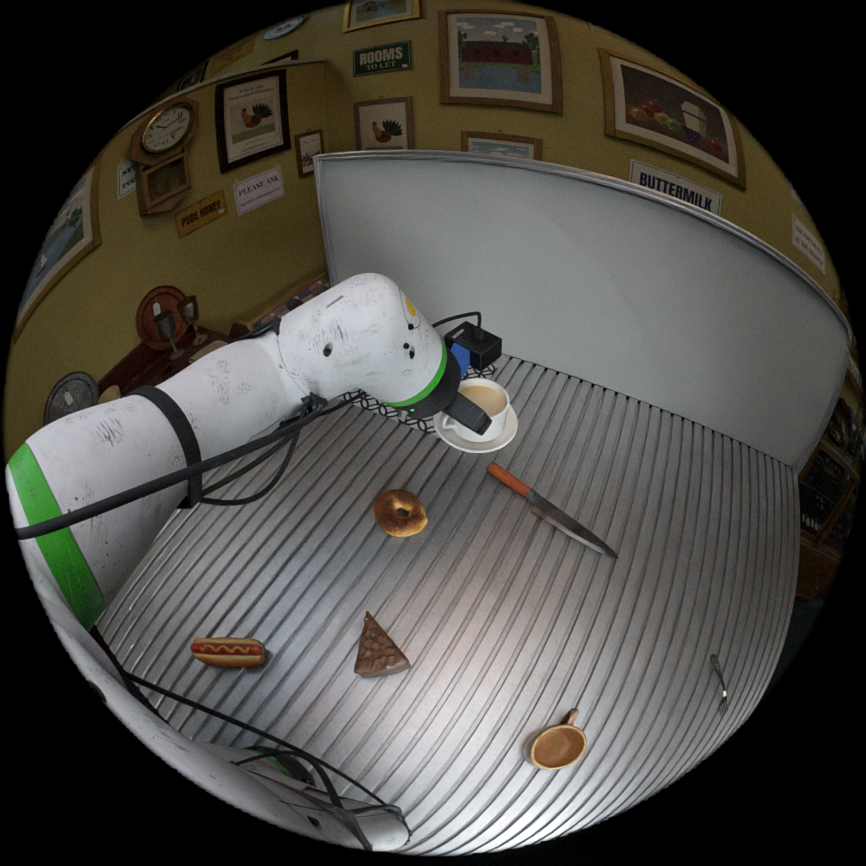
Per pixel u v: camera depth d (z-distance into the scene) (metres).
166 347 1.200
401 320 0.367
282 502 0.825
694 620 0.576
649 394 0.969
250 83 0.935
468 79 1.050
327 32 0.972
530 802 0.375
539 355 1.080
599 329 0.934
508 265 0.947
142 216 0.924
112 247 0.865
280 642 0.600
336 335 0.357
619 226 0.736
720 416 0.876
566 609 0.636
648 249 0.733
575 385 1.041
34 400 0.714
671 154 0.894
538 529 0.755
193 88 0.690
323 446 0.918
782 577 0.576
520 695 0.533
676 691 0.479
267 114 1.134
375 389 0.420
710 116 0.639
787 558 0.611
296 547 0.740
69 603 0.107
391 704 0.539
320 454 0.902
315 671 0.576
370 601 0.664
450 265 1.029
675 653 0.538
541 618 0.629
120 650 0.511
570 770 0.411
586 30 0.596
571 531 0.739
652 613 0.606
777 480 0.772
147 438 0.215
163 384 0.274
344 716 0.510
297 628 0.625
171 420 0.242
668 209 0.642
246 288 1.531
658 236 0.699
